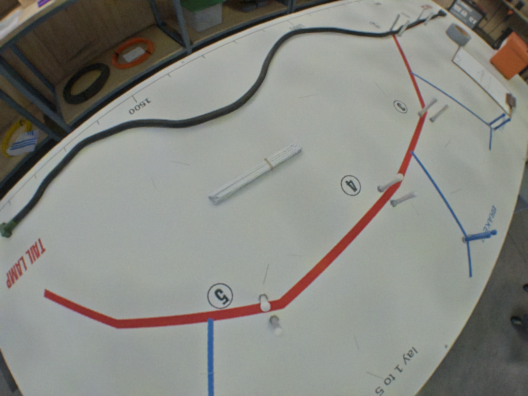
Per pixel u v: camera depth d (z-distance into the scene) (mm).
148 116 399
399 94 462
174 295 304
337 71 467
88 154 367
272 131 400
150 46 1397
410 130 428
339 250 340
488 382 945
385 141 412
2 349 229
